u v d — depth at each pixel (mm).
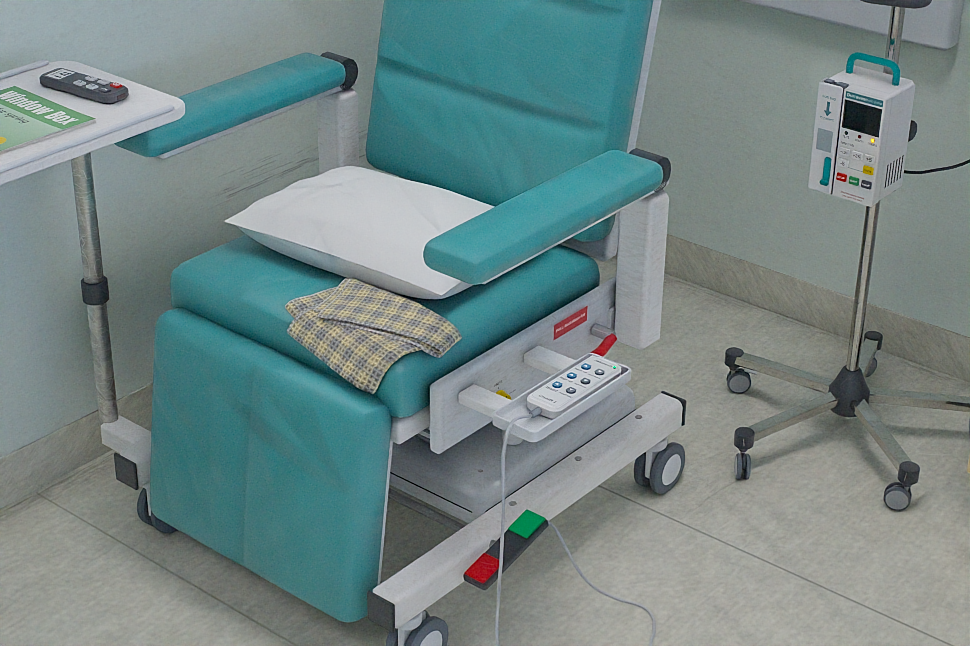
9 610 2914
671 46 3804
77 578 2994
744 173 3802
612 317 2911
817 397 3357
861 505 3216
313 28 3428
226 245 2924
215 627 2881
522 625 2894
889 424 3468
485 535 2798
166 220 3281
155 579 2994
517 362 2739
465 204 2840
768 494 3244
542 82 2859
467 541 2779
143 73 3122
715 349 3730
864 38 3489
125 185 3173
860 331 3306
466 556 2760
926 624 2908
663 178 2775
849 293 3738
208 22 3206
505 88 2908
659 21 3801
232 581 2991
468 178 2998
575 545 3095
